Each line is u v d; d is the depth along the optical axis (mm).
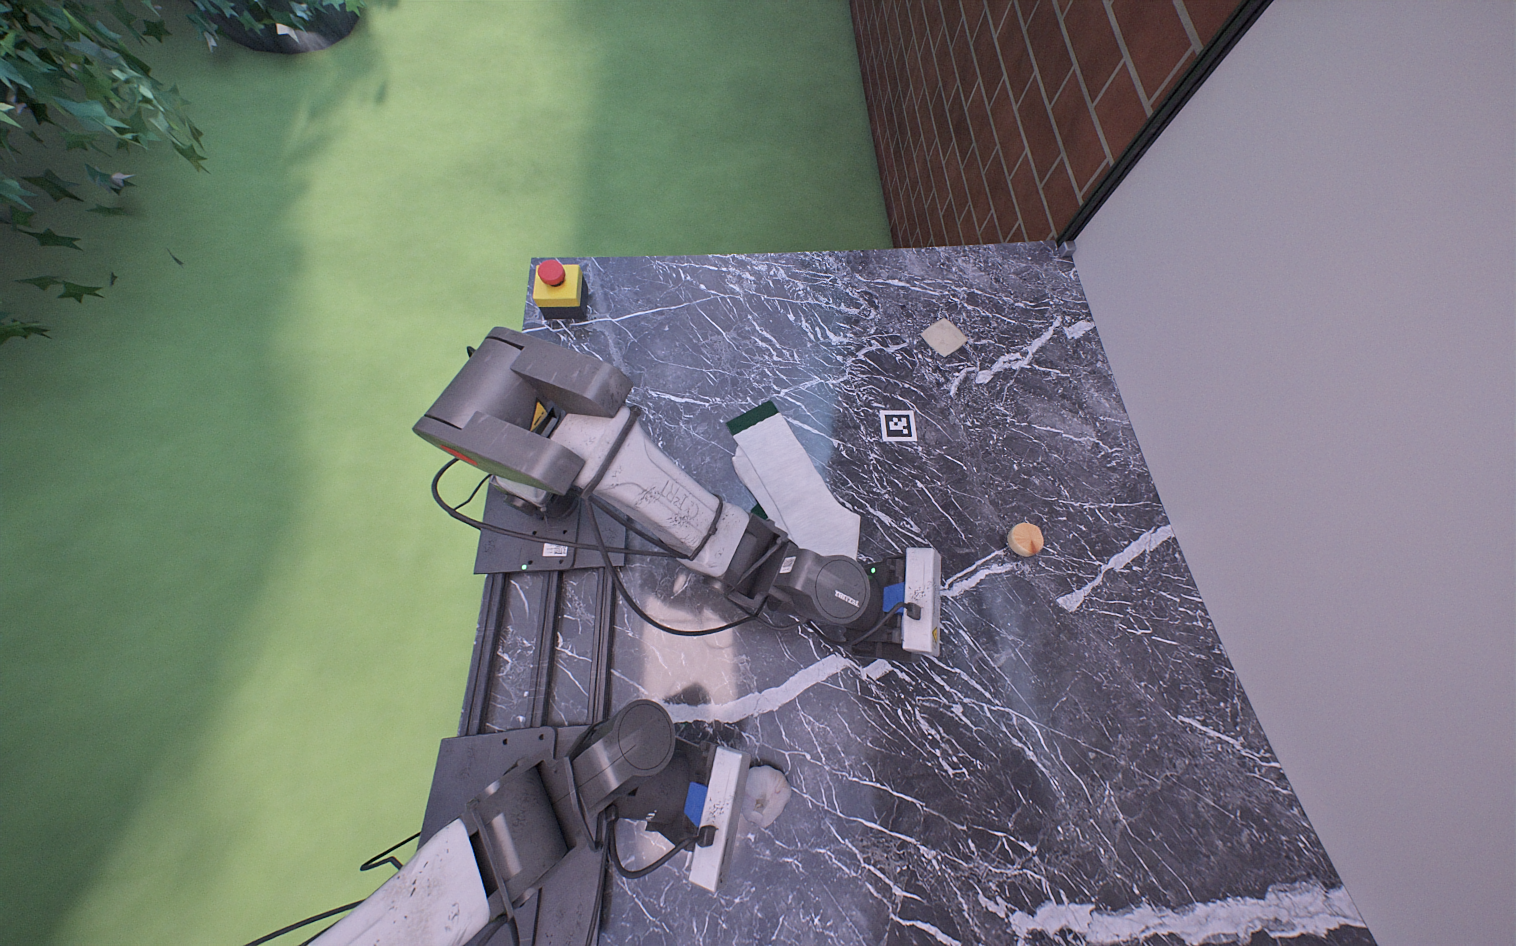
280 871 1274
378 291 1884
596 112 2254
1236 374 658
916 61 1722
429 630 1456
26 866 1297
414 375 1760
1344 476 564
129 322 1809
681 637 685
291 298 1863
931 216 1629
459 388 345
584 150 2171
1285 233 611
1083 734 653
